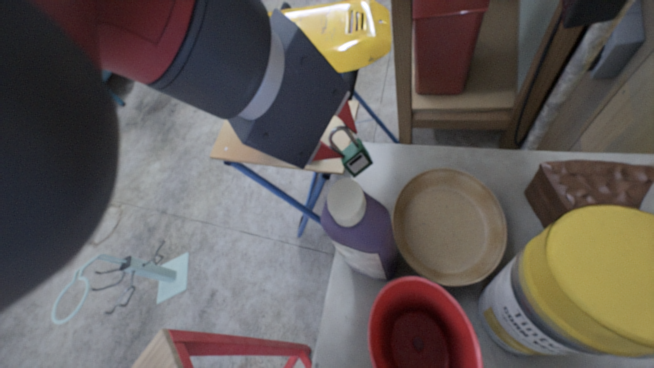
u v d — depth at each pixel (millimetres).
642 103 634
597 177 302
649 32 652
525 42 1183
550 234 174
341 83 260
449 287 359
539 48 948
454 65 1157
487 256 351
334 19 814
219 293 1507
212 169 1934
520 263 208
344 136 674
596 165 309
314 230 1472
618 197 291
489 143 1354
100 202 59
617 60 697
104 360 1575
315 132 272
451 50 1107
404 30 982
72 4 67
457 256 367
